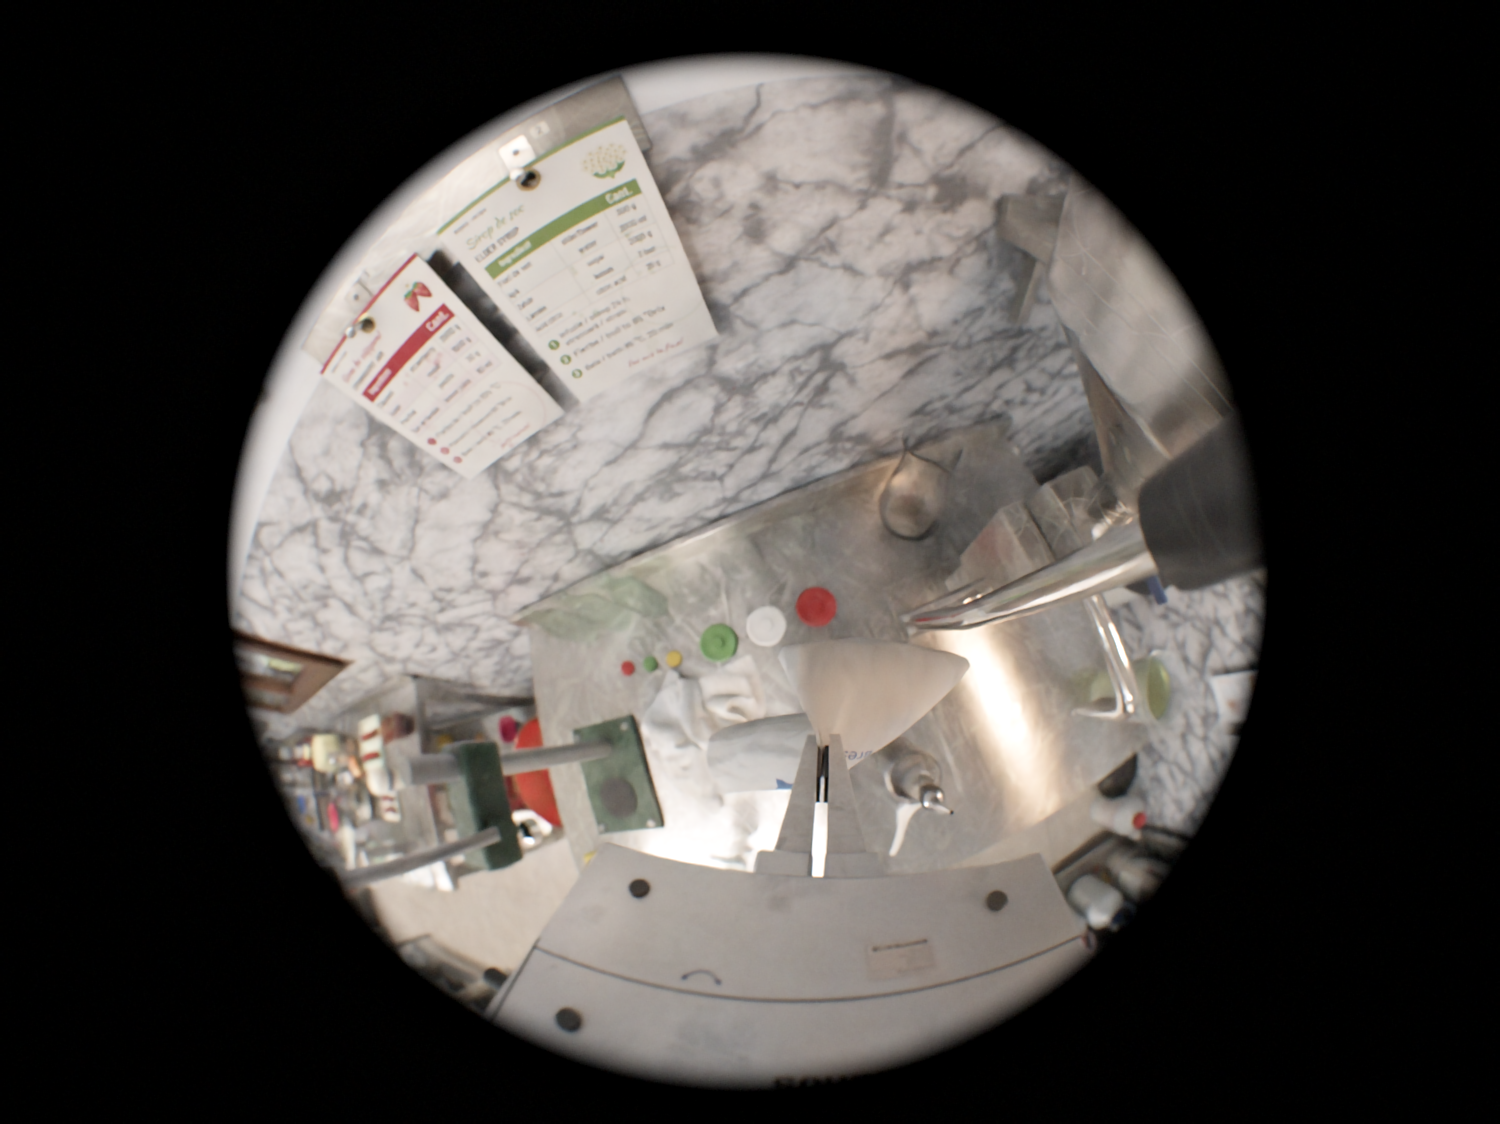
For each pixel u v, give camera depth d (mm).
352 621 461
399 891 1429
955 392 474
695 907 66
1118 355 65
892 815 445
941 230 224
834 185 182
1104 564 70
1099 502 178
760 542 650
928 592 536
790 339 334
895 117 118
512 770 356
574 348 248
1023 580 121
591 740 591
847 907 63
